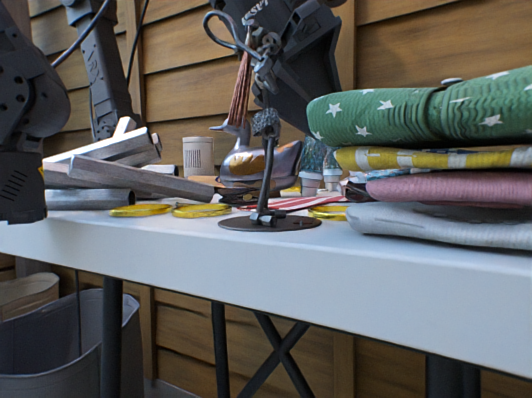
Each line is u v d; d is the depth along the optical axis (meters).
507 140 0.216
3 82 0.284
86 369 0.643
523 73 0.164
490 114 0.165
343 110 0.208
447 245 0.200
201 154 0.742
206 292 0.251
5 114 0.286
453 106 0.173
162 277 0.274
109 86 0.685
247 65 0.276
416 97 0.187
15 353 0.842
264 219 0.260
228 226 0.265
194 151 0.740
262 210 0.271
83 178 0.381
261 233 0.244
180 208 0.363
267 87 0.262
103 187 0.417
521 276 0.155
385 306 0.185
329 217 0.293
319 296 0.205
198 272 0.254
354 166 0.221
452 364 0.271
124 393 0.715
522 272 0.155
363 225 0.219
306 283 0.209
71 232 0.335
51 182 0.393
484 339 0.164
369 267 0.188
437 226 0.194
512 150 0.173
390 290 0.183
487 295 0.161
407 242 0.209
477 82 0.175
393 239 0.217
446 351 0.172
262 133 0.279
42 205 0.327
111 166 0.389
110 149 0.416
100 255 0.314
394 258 0.181
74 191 0.404
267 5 0.332
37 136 0.347
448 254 0.180
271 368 0.491
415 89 0.195
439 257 0.175
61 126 0.353
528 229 0.171
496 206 0.192
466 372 0.460
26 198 0.311
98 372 0.667
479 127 0.172
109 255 0.307
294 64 0.316
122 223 0.301
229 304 0.317
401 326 0.182
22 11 1.201
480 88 0.170
